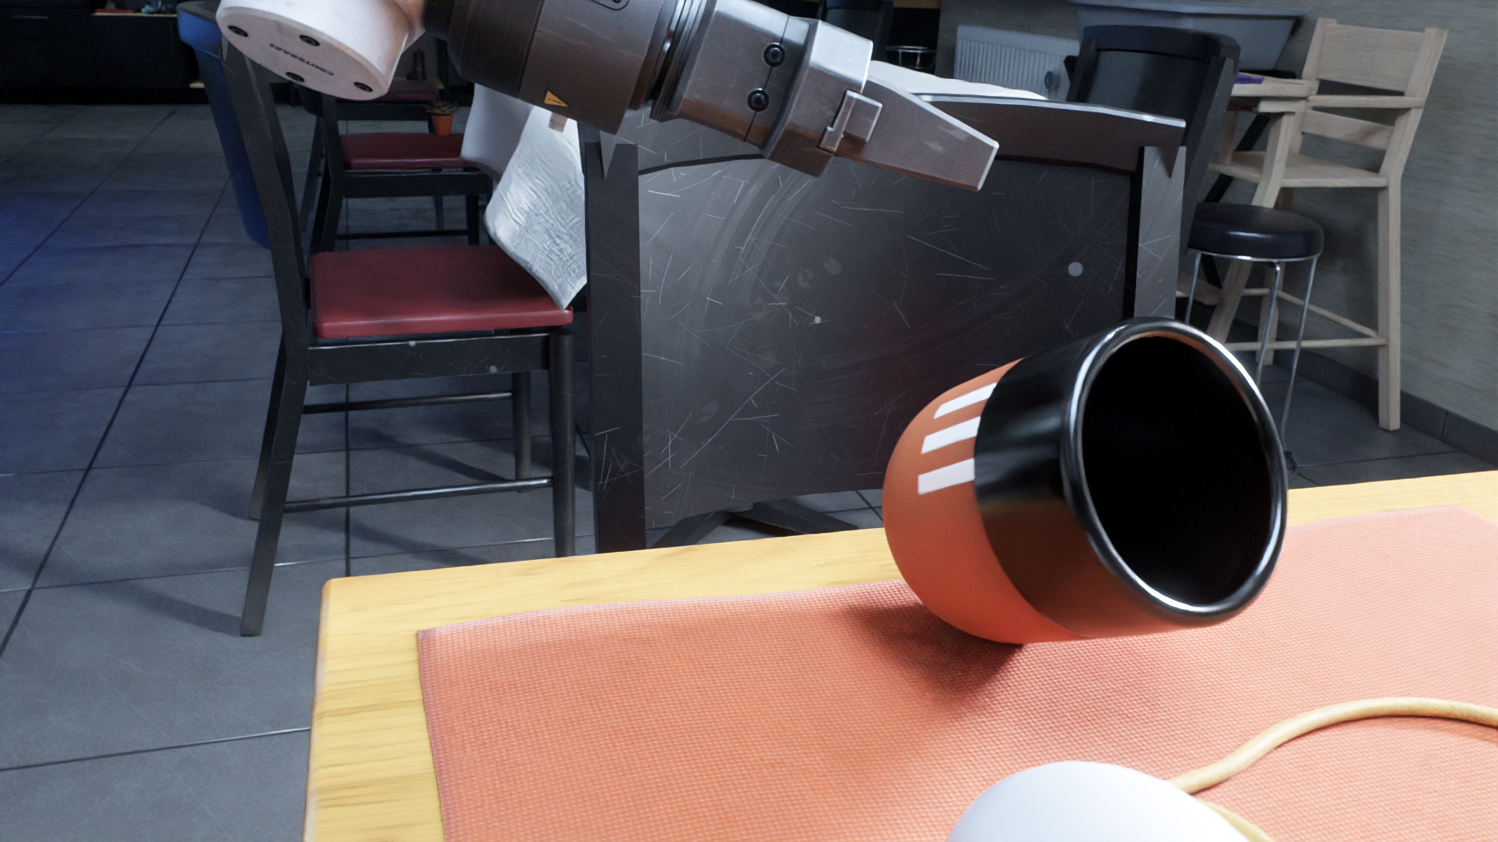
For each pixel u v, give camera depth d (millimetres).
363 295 1750
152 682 1653
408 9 464
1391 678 367
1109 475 385
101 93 6941
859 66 459
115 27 6777
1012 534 317
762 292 915
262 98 1893
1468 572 434
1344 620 399
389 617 379
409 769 310
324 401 2671
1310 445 2647
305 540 2056
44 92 6858
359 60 452
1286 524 333
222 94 1568
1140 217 915
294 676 1680
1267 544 329
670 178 860
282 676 1679
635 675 353
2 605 1824
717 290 896
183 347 2978
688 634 375
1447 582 427
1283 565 433
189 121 6460
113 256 3770
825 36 460
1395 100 2512
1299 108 2458
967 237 946
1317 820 304
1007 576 325
